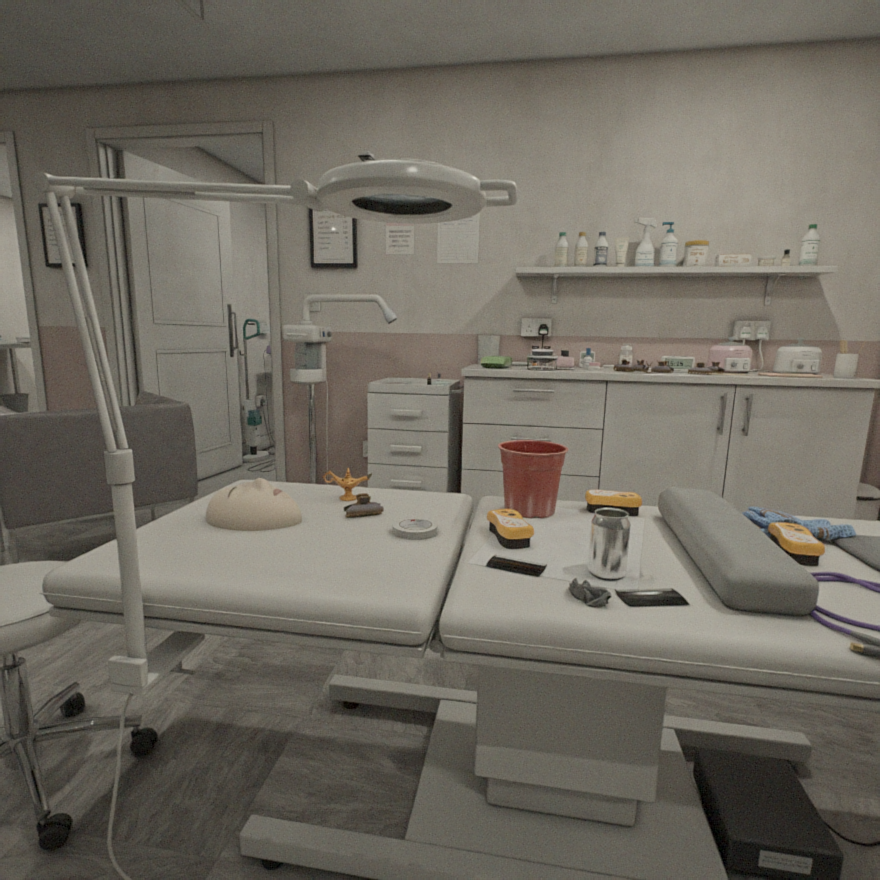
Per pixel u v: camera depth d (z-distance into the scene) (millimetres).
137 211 3207
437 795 1174
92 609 948
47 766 1325
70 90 2947
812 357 2336
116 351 3186
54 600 950
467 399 2396
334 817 1198
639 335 2699
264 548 1071
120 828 1164
